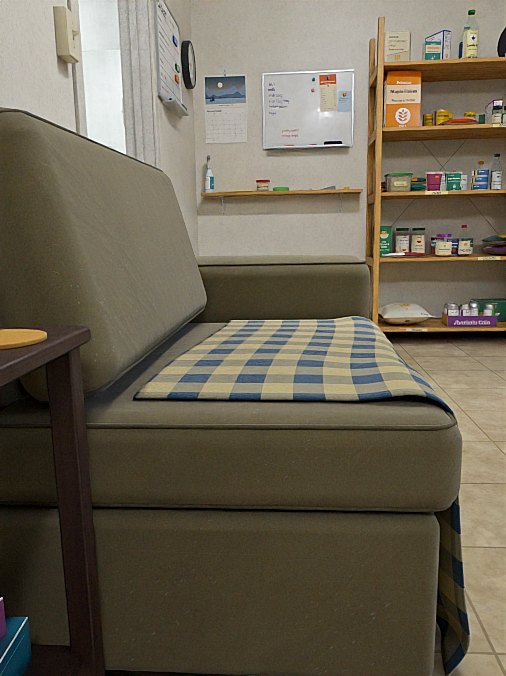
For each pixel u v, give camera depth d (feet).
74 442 2.012
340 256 4.805
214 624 2.393
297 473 2.245
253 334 3.781
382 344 3.552
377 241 10.291
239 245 11.771
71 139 2.532
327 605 2.338
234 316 4.807
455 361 9.241
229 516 2.330
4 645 1.970
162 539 2.337
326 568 2.307
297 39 10.955
